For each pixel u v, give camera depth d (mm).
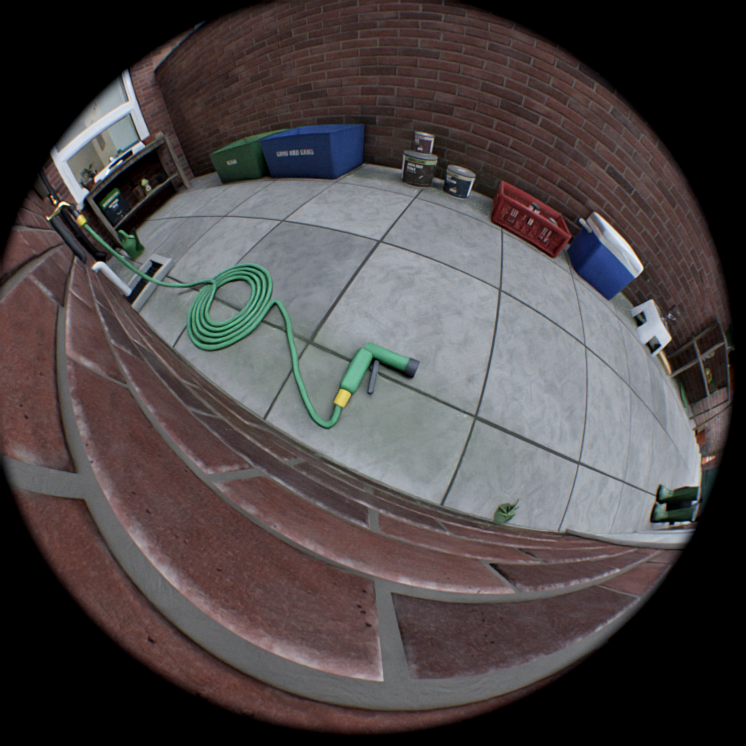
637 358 513
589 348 536
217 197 999
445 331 552
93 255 793
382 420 468
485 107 416
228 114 720
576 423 436
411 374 477
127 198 849
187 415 159
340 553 86
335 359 524
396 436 454
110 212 663
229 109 669
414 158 739
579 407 454
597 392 466
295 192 890
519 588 63
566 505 342
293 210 804
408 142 826
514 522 353
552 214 686
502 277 642
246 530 68
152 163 839
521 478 398
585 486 351
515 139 501
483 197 916
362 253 669
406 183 900
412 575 81
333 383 501
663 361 464
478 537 201
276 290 613
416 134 651
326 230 728
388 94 545
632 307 665
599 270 575
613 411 431
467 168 824
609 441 391
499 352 529
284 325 564
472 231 743
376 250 675
